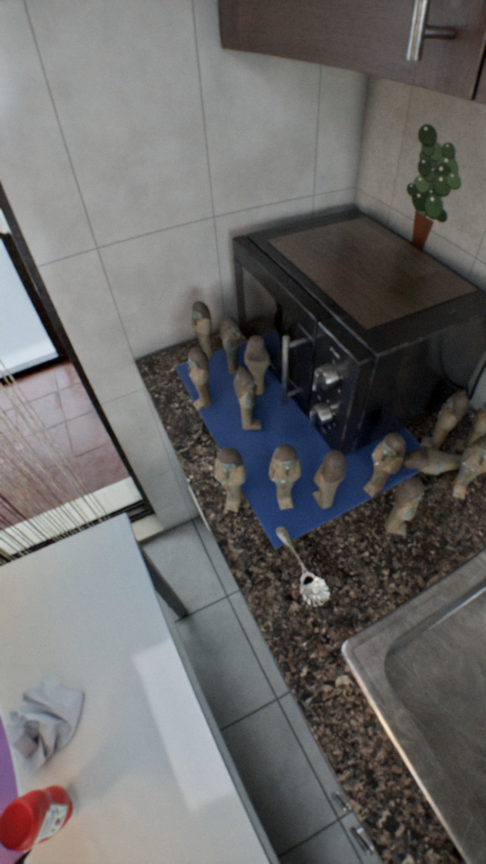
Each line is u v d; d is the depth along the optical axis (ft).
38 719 1.879
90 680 2.146
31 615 2.374
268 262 2.427
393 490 2.388
